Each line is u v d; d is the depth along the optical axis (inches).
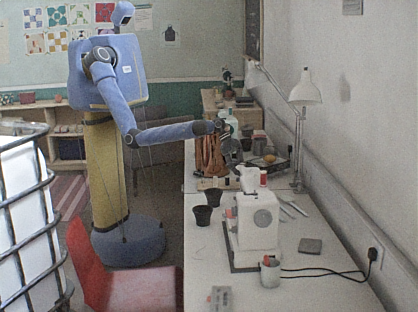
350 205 65.10
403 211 50.44
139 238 115.93
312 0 84.53
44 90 192.97
